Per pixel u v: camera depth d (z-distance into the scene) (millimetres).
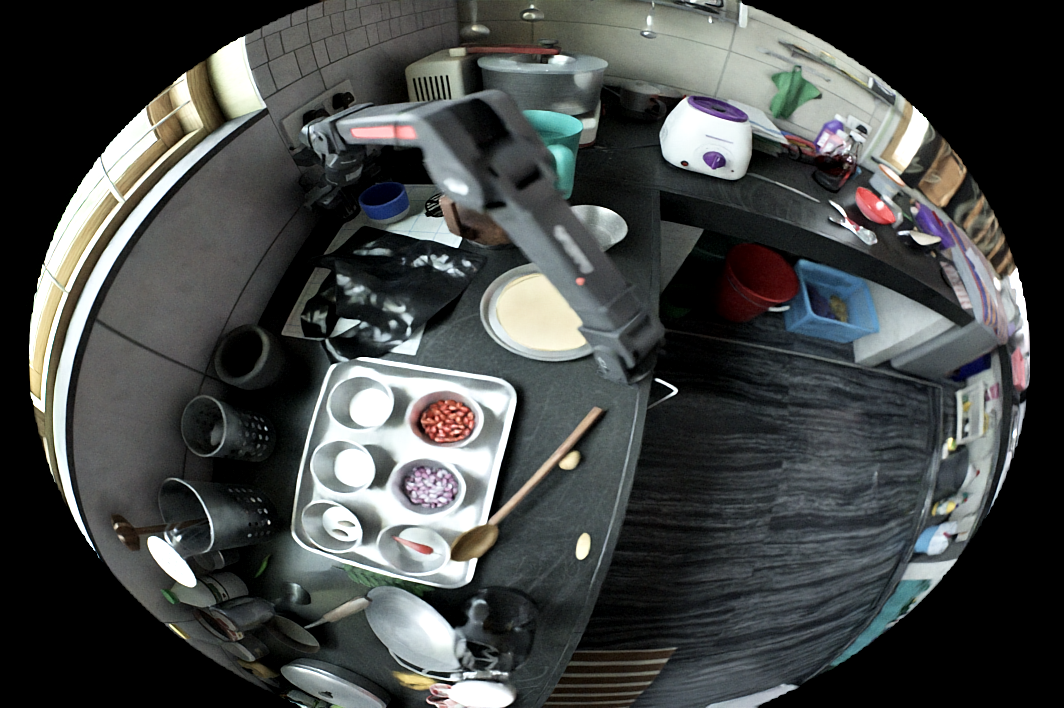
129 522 205
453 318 577
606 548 452
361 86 524
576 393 536
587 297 379
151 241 277
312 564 426
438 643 311
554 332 558
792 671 659
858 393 1360
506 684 165
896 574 885
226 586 336
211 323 454
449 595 420
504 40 737
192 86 160
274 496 467
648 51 707
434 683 331
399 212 621
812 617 906
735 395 1366
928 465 1177
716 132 590
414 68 510
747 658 841
